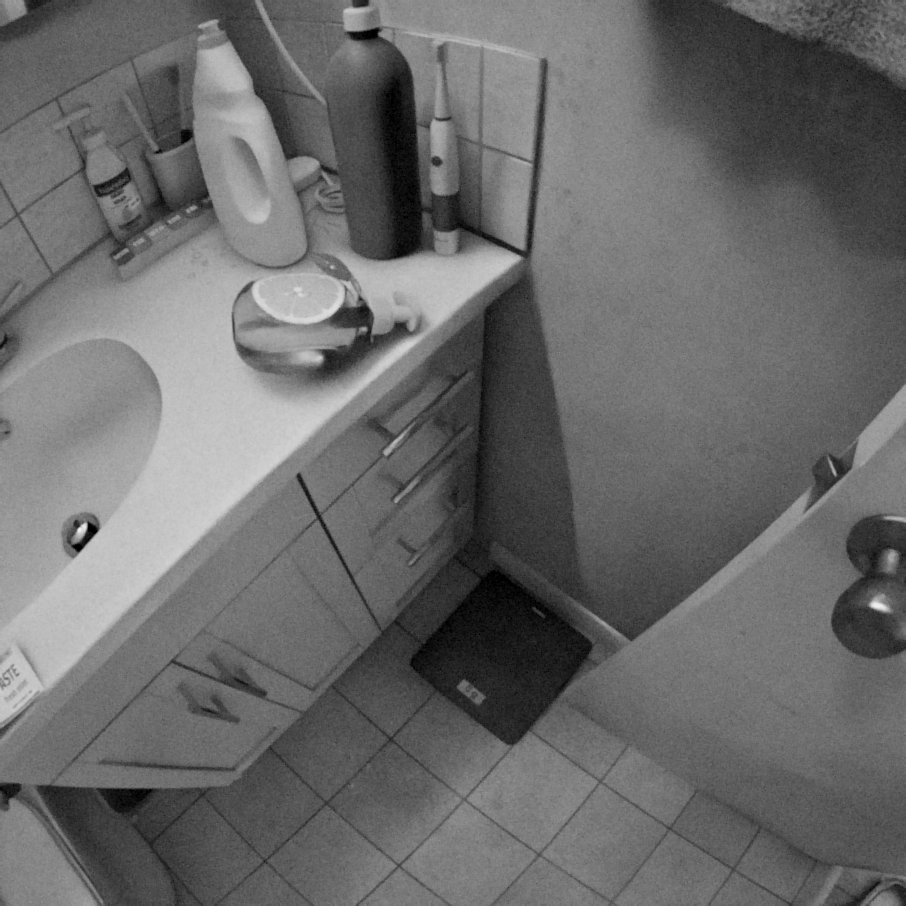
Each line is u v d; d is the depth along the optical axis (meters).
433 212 0.504
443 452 0.659
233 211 0.493
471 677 1.087
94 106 0.486
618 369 0.573
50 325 0.530
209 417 0.445
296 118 0.613
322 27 0.463
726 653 0.465
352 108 0.392
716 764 0.730
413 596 1.092
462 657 1.111
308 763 1.012
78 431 0.587
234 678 0.553
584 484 0.781
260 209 0.487
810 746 0.471
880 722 0.349
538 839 0.913
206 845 0.900
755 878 0.802
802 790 0.573
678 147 0.345
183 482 0.412
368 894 0.857
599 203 0.438
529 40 0.354
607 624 1.074
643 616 0.933
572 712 1.057
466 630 1.142
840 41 0.165
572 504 0.844
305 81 0.477
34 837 0.547
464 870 0.884
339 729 1.054
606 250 0.472
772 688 0.448
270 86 0.593
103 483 0.574
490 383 0.773
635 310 0.498
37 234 0.529
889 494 0.226
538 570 1.130
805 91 0.243
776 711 0.473
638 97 0.335
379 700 1.088
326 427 0.444
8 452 0.524
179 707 0.589
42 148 0.466
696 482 0.600
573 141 0.407
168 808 0.939
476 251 0.546
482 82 0.411
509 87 0.397
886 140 0.224
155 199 0.647
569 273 0.526
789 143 0.278
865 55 0.162
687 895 0.807
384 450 0.541
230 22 0.535
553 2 0.313
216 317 0.510
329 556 0.673
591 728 1.035
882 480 0.225
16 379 0.494
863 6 0.144
